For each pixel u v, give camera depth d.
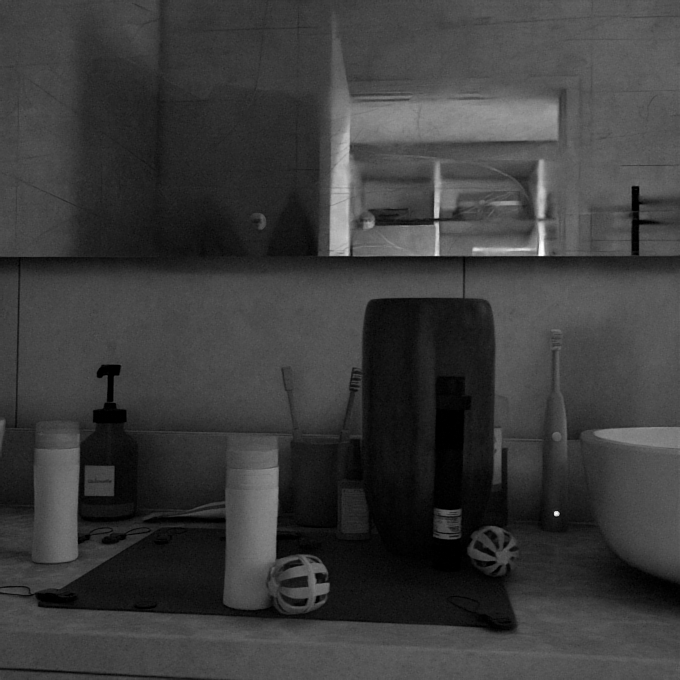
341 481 0.913
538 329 1.058
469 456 0.807
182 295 1.108
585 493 1.026
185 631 0.599
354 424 1.079
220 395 1.099
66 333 1.124
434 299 0.803
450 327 0.798
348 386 1.082
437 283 1.073
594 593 0.713
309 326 1.089
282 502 1.065
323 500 0.979
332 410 1.083
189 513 1.003
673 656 0.559
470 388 0.806
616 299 1.049
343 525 0.907
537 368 1.057
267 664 0.581
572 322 1.054
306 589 0.619
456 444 0.773
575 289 1.055
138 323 1.114
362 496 0.909
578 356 1.052
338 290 1.086
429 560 0.818
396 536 0.825
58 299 1.126
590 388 1.049
